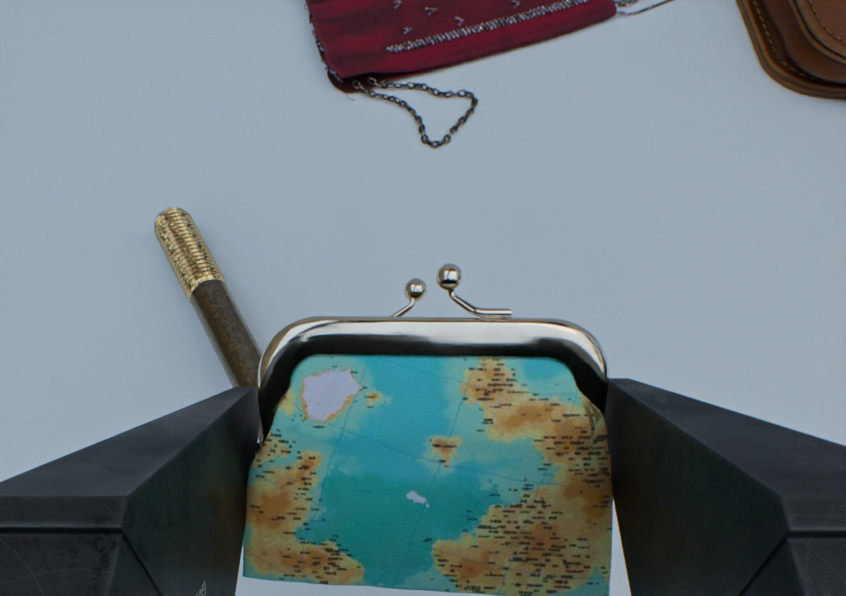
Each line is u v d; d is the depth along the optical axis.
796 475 0.101
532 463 0.170
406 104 0.378
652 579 0.144
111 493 0.107
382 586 0.179
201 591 0.142
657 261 0.329
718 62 0.369
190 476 0.135
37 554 0.105
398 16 0.394
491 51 0.385
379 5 0.398
